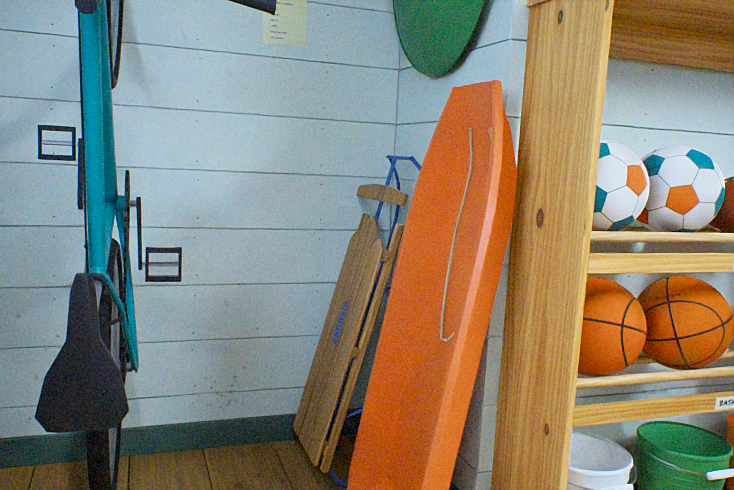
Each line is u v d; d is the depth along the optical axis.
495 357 1.697
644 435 1.833
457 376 1.522
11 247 1.931
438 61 1.855
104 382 1.142
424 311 1.860
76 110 1.937
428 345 1.811
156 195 2.046
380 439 1.889
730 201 1.618
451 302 1.744
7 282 1.941
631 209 1.451
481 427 1.714
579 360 1.509
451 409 1.531
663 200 1.526
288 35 2.111
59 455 2.044
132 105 1.988
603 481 1.530
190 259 2.109
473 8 1.656
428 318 1.846
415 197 1.828
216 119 2.074
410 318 1.864
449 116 1.757
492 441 1.732
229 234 2.139
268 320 2.225
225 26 2.044
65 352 1.122
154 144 2.023
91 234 1.352
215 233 2.124
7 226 1.921
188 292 2.122
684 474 1.652
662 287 1.640
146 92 1.994
